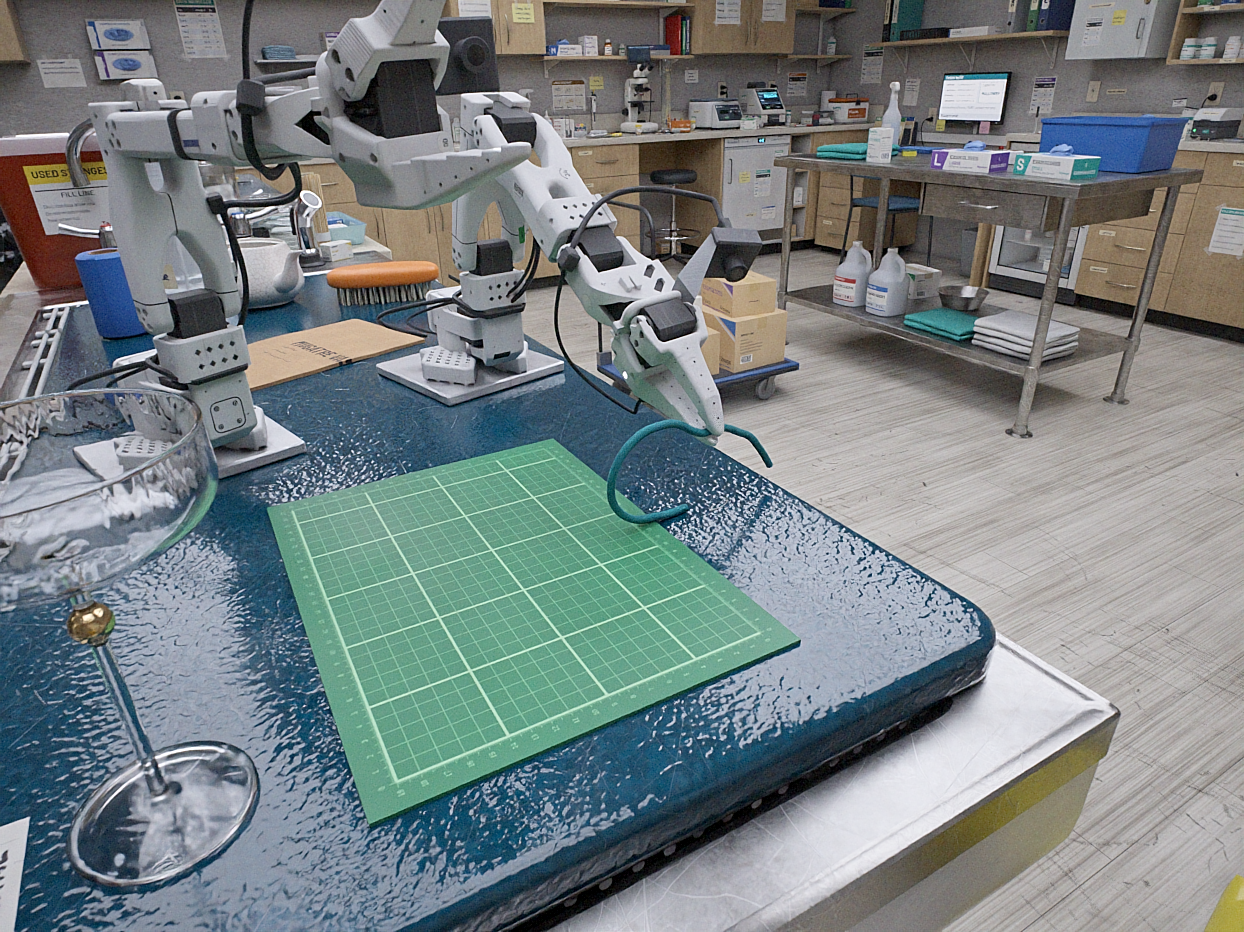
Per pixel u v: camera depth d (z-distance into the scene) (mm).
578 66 5324
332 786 322
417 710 358
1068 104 4783
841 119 5918
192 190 504
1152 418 3012
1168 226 2857
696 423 515
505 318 699
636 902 304
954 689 395
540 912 298
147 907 275
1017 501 2447
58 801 318
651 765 329
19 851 296
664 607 425
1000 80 5019
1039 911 1239
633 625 411
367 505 538
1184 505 2398
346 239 1631
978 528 2306
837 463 2722
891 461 2726
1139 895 1257
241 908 274
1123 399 3161
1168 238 3938
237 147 391
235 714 361
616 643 398
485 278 671
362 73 313
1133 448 2774
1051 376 3461
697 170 5726
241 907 274
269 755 338
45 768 334
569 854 295
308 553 483
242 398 562
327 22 4504
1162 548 2183
